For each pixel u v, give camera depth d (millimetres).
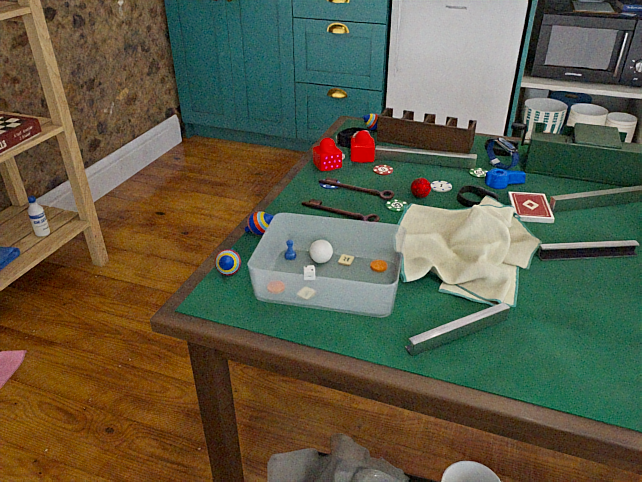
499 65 2338
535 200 975
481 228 842
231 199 2522
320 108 2724
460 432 1461
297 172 1096
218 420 856
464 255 820
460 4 2268
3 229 1937
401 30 2402
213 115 2954
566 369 653
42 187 2263
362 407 1531
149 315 1856
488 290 772
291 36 2575
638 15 2205
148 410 1525
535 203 966
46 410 1527
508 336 701
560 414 601
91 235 2016
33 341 1754
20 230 1931
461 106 2483
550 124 2468
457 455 1403
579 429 585
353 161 1120
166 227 2323
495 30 2273
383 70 2517
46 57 1670
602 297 765
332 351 680
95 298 1933
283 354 679
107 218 2386
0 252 1776
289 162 2847
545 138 1112
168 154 2934
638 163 1004
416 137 1175
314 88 2672
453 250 840
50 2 2130
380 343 691
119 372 1643
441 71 2434
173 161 2862
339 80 2606
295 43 2586
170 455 1407
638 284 789
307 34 2552
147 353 1708
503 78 2359
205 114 2968
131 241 2234
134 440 1444
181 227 2322
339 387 733
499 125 2469
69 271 2066
